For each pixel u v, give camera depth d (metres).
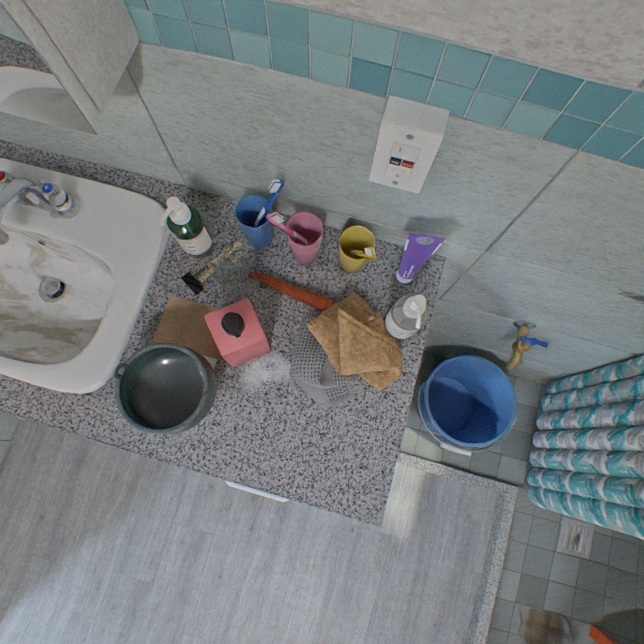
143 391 0.776
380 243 0.881
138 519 1.555
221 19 0.482
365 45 0.466
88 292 0.970
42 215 0.867
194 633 1.476
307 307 0.849
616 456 1.015
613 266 0.737
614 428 1.062
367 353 0.779
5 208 0.761
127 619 1.482
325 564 1.531
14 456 1.594
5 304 0.961
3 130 0.881
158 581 1.511
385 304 0.853
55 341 0.941
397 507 1.574
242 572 1.522
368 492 0.776
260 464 0.784
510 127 0.517
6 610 1.484
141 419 0.750
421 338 0.839
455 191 0.668
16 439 1.608
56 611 1.483
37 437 1.611
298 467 0.784
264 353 0.819
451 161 0.607
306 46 0.491
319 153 0.672
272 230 0.842
